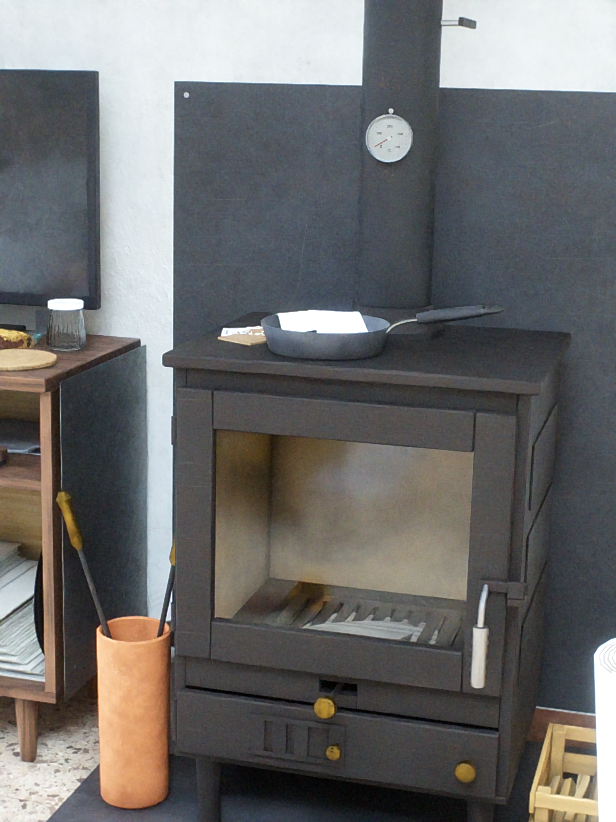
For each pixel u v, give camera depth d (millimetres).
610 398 2538
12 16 2695
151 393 2777
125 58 2653
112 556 2659
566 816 2315
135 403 2707
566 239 2502
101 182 2716
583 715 2672
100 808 2418
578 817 2349
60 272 2644
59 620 2485
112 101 2677
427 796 2487
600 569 2606
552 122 2468
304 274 2642
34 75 2580
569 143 2467
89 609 2574
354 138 2565
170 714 2595
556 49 2444
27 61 2706
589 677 2654
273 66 2582
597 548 2600
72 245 2627
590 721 2671
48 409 2384
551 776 2520
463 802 2469
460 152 2520
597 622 2628
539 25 2444
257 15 2570
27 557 2900
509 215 2520
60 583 2477
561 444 2579
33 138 2604
